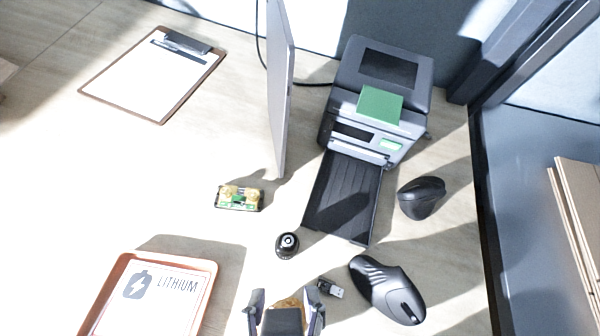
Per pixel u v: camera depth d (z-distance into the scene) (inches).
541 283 18.92
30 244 15.61
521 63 23.03
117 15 25.23
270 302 15.78
